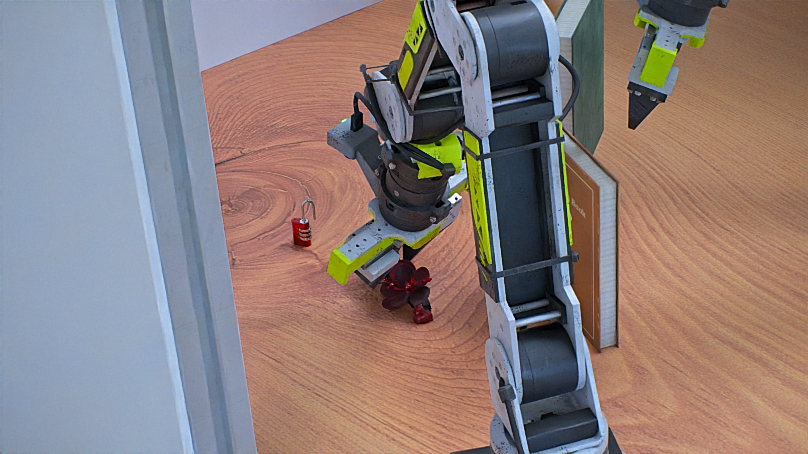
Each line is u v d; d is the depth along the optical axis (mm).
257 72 2070
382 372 1522
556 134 1207
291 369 1535
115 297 893
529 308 1279
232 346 892
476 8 1288
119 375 936
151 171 811
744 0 2156
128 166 807
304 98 2001
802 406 1440
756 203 1729
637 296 1599
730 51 2033
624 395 1469
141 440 949
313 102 1991
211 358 898
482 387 1493
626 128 1885
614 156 1832
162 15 783
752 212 1714
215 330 881
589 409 1275
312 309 1616
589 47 1749
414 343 1557
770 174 1777
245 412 918
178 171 833
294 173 1847
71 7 788
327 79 2041
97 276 903
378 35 2139
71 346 985
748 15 2117
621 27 2112
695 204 1735
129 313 885
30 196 940
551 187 1226
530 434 1254
